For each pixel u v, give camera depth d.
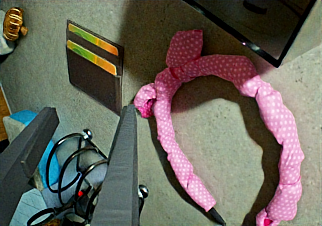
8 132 0.494
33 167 0.119
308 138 0.232
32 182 0.493
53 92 0.452
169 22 0.280
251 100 0.252
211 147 0.293
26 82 0.501
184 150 0.316
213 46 0.259
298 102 0.228
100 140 0.409
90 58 0.359
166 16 0.280
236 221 0.302
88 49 0.359
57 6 0.382
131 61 0.326
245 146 0.269
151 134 0.341
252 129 0.260
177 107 0.305
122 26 0.319
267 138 0.253
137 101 0.302
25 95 0.519
